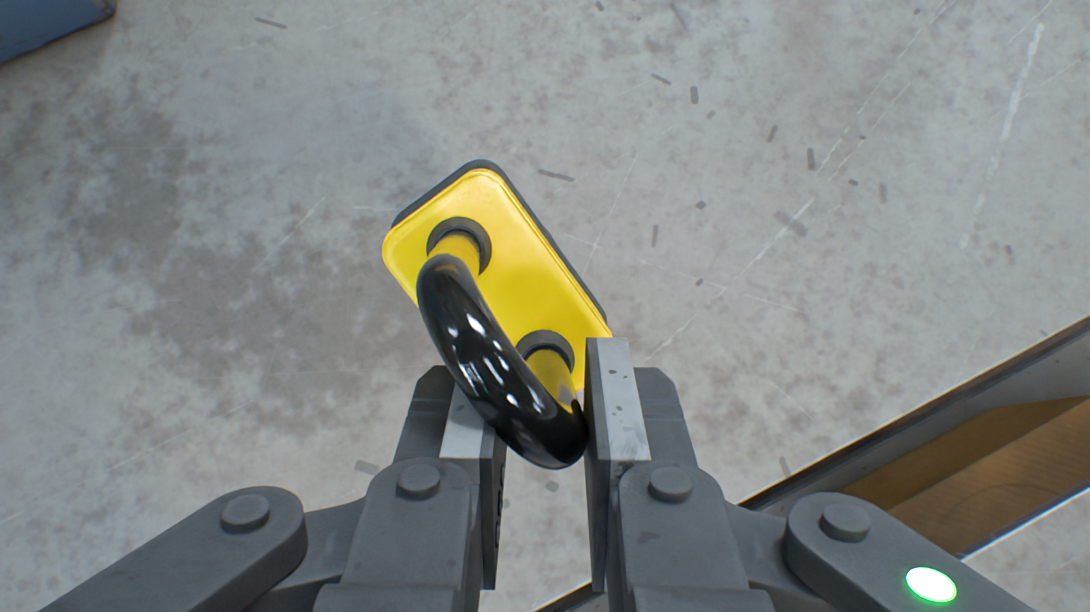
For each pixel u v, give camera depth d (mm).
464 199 159
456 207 160
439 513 87
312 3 365
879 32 364
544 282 164
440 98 356
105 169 348
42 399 328
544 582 315
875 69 360
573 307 165
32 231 342
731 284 339
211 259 340
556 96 356
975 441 877
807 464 325
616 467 98
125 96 355
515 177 348
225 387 329
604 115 354
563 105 355
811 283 340
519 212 162
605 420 106
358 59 359
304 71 358
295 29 362
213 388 329
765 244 343
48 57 358
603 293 338
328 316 335
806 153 351
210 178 347
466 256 124
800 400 330
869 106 356
